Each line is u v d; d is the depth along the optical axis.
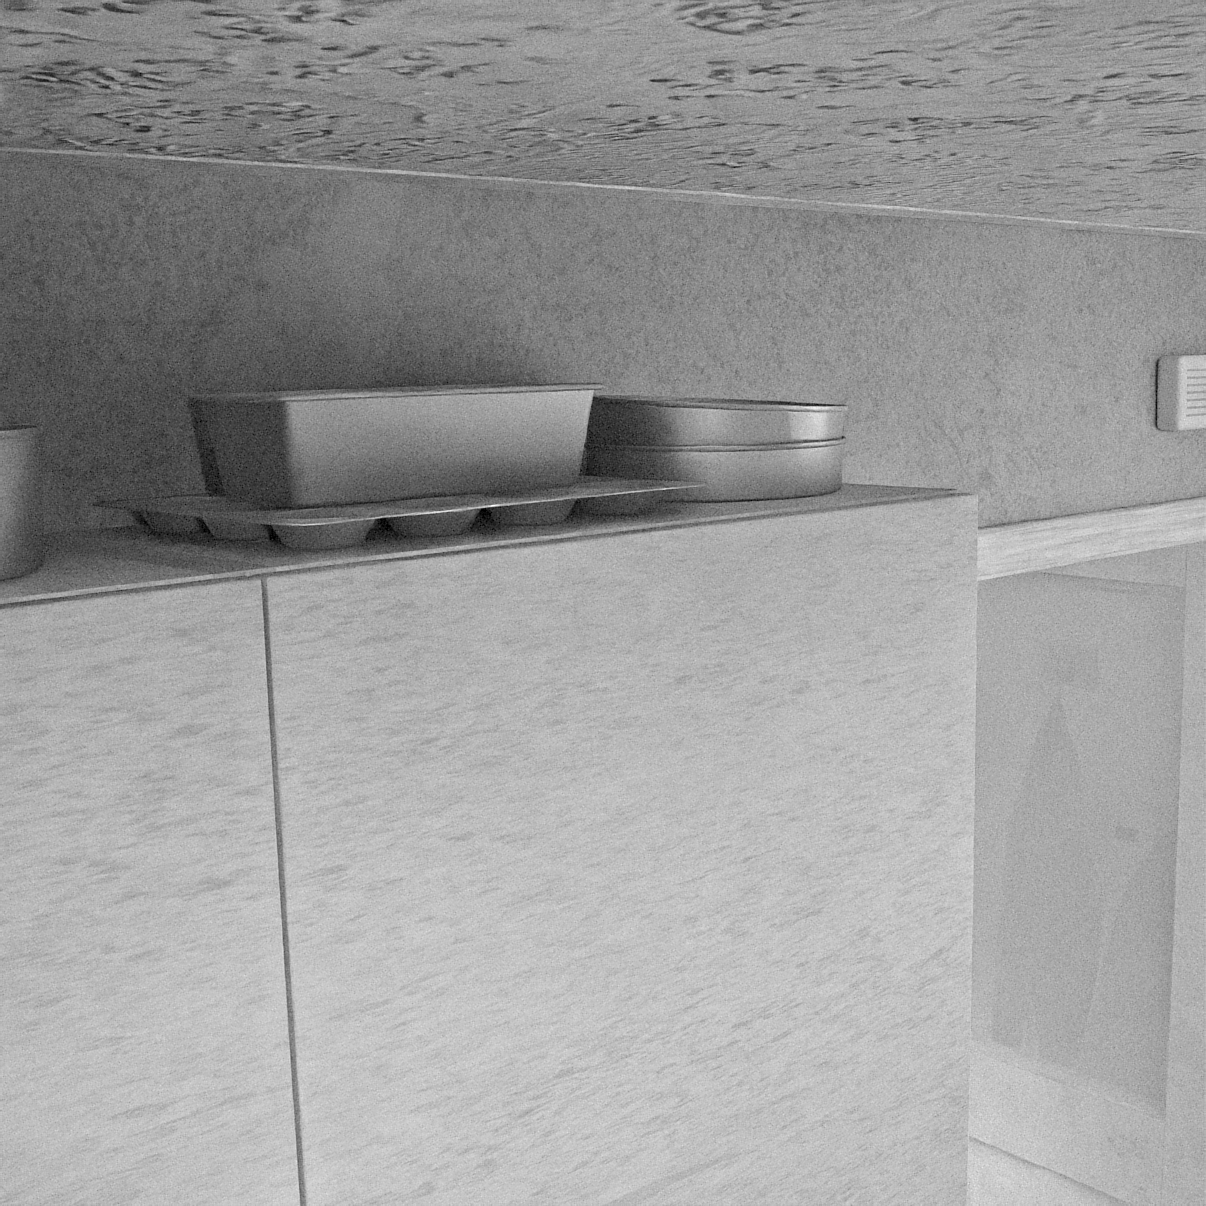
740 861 1.076
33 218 1.029
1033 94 0.867
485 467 1.041
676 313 1.411
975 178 1.285
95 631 0.761
